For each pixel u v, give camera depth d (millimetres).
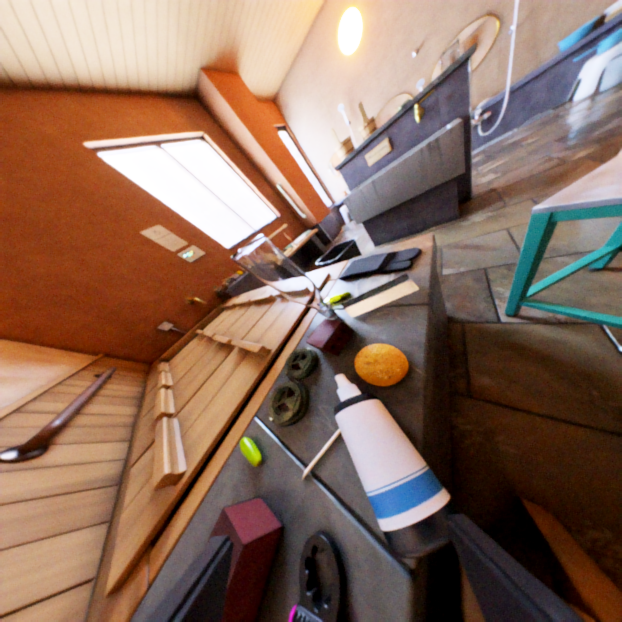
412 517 95
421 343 218
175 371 727
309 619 109
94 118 1200
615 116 1075
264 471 208
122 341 1219
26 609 189
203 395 421
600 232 612
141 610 173
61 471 342
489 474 370
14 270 942
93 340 1124
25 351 848
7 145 954
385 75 1996
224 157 1911
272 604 130
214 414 335
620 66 1311
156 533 226
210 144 1828
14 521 253
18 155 976
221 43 1451
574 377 402
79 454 392
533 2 1444
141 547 215
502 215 975
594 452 324
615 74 1345
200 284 1614
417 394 179
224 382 410
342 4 1695
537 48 1606
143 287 1321
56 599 201
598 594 145
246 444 236
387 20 1700
